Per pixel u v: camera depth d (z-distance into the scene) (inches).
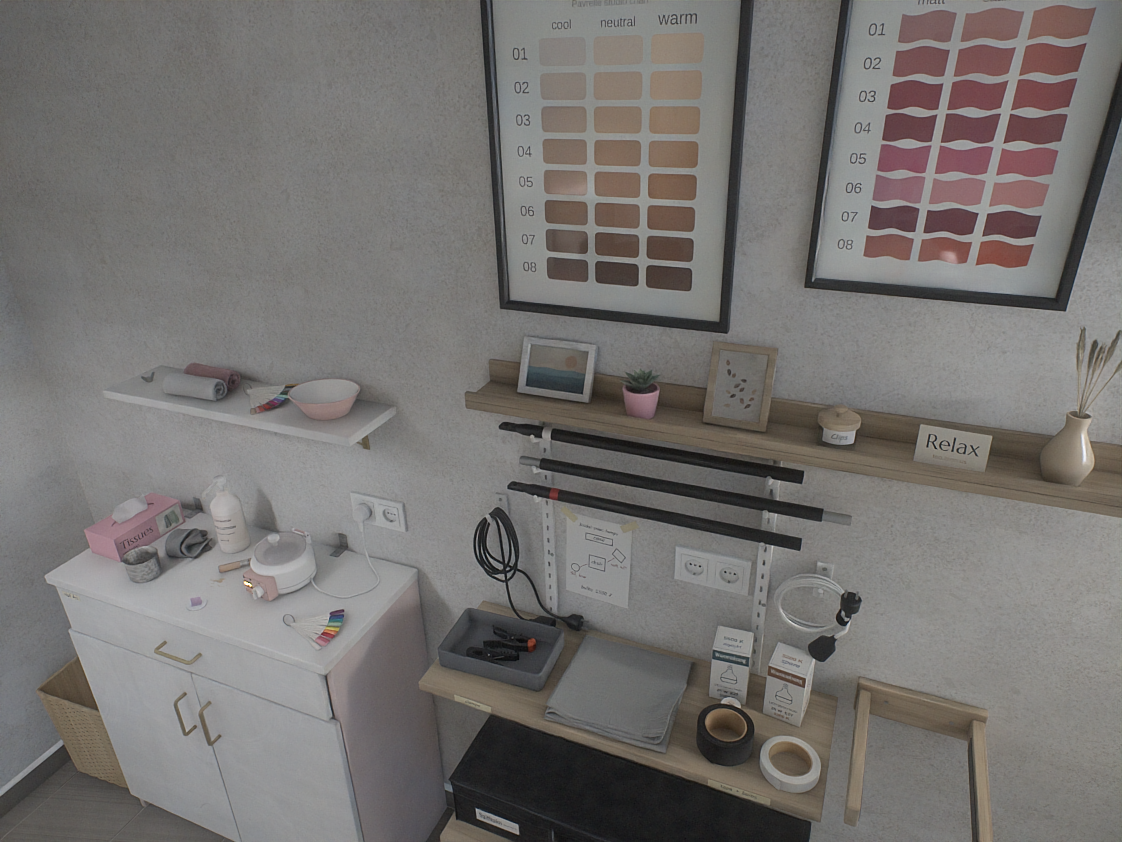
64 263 78.48
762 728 58.86
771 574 60.00
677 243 51.86
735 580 61.43
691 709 60.69
